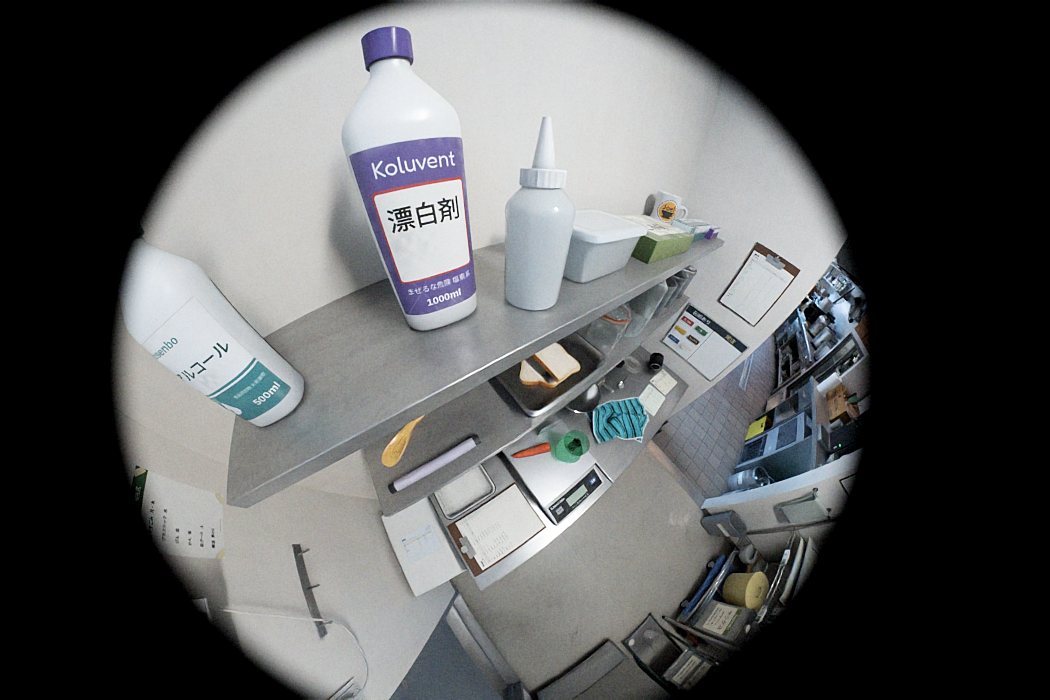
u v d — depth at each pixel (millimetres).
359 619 355
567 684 511
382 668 260
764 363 2106
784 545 505
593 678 482
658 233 323
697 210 633
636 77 195
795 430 832
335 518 589
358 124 72
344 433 147
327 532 508
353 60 84
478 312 235
